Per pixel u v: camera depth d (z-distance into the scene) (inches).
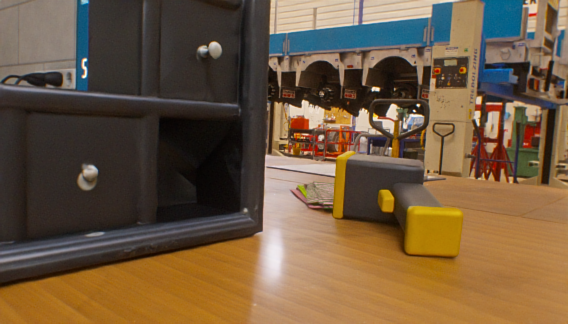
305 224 19.28
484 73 208.96
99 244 12.56
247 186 16.72
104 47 15.27
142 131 14.00
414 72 305.23
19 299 10.22
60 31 55.28
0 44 67.31
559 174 521.23
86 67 33.16
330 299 11.15
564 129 347.37
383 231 18.73
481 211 24.66
